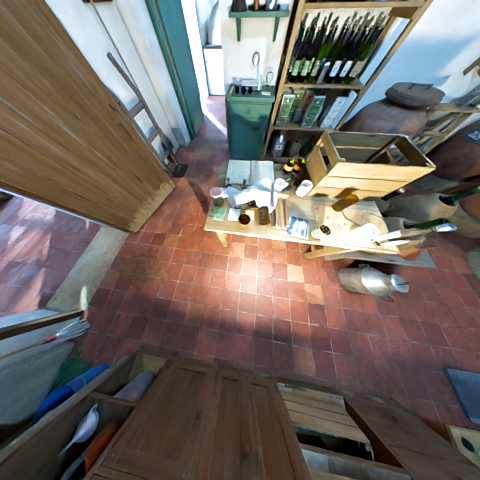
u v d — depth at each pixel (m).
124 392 0.724
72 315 1.088
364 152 0.777
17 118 0.630
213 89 3.510
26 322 0.876
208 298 1.205
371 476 0.521
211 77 3.293
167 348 1.038
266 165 0.941
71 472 0.470
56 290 1.256
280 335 1.067
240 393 0.760
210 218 0.748
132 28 1.243
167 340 1.062
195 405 0.664
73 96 0.762
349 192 0.741
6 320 0.944
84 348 1.045
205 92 3.513
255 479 0.451
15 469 0.432
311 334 1.068
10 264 1.387
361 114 1.332
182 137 2.250
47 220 1.655
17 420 0.799
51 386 0.940
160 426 0.560
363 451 0.694
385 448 0.606
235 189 0.816
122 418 0.602
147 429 0.544
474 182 1.485
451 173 1.593
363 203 0.785
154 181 1.518
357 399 0.839
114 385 0.792
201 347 1.038
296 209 0.771
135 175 1.280
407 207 0.945
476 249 1.365
